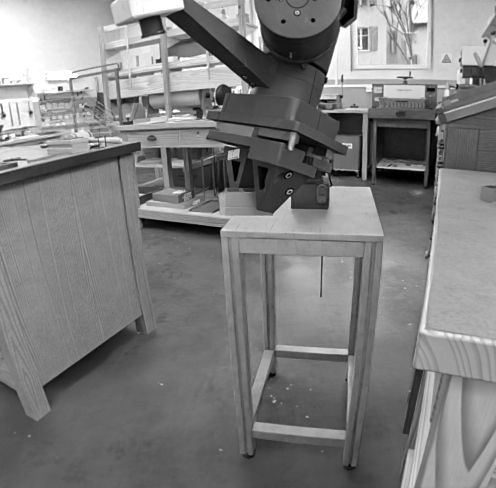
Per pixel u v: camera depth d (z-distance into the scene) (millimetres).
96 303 1518
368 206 1013
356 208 999
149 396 1410
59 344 1357
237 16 3120
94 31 6010
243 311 947
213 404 1369
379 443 1152
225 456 1140
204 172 4075
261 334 1801
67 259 1365
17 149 1792
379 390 1390
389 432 1191
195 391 1439
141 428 1253
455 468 276
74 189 1360
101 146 1506
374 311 869
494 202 521
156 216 3215
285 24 234
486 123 732
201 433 1235
